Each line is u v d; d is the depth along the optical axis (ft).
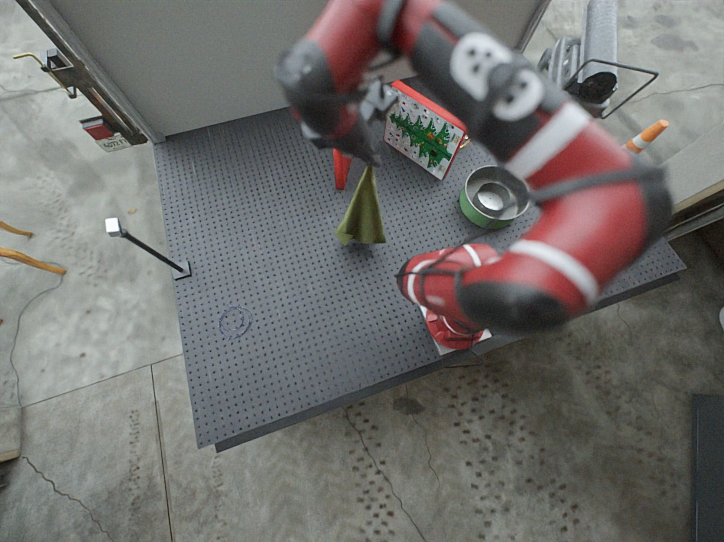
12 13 8.844
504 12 4.296
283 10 3.387
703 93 8.087
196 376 3.202
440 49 1.102
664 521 4.822
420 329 3.404
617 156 1.014
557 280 0.975
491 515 4.821
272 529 4.722
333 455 5.079
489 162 4.215
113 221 2.535
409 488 4.932
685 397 5.463
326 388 3.178
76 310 5.864
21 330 5.721
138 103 3.777
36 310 5.855
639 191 0.983
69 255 6.256
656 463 5.099
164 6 3.020
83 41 3.059
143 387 5.405
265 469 4.997
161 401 5.330
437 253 2.360
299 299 3.505
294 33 3.639
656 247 3.795
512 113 1.066
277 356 3.283
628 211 0.981
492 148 1.191
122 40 3.155
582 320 5.925
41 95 7.761
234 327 3.385
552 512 4.845
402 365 3.268
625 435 5.239
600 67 6.133
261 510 4.804
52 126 7.418
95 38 3.069
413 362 3.280
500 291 1.076
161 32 3.203
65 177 6.912
